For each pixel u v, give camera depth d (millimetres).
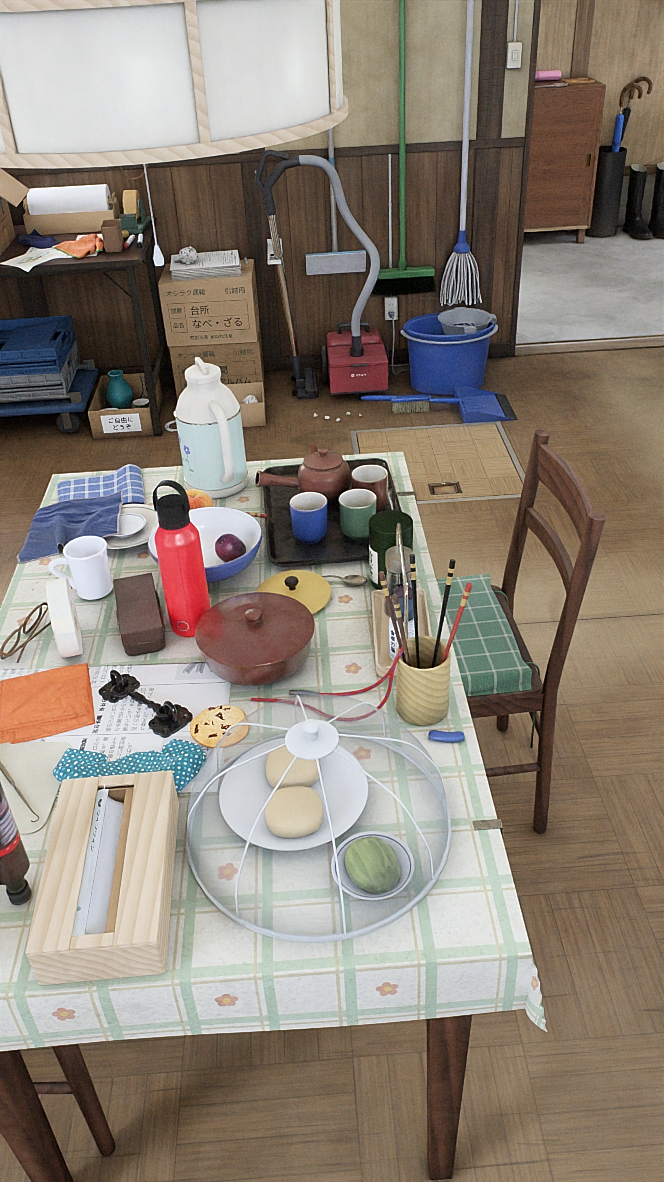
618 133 5580
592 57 5575
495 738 2378
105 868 1144
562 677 2556
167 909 1118
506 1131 1609
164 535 1474
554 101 5382
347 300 4225
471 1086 1673
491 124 3828
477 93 3762
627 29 5500
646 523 3177
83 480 2037
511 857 2076
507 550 3078
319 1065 1716
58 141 901
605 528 3162
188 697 1457
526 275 5407
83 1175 1580
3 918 1143
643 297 5017
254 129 943
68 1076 1440
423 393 4124
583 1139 1593
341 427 3881
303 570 1706
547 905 1971
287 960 1080
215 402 1841
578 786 2236
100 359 4319
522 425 3825
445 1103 1388
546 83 5487
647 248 5734
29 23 844
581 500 1735
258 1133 1623
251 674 1431
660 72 5644
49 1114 1665
